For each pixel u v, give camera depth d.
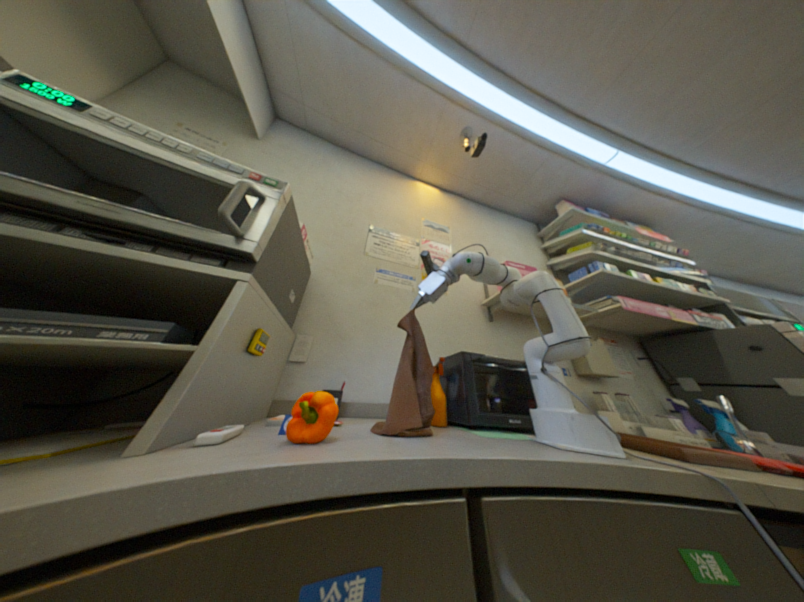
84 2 1.044
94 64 1.057
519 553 0.309
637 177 1.698
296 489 0.236
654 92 1.324
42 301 0.532
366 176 1.516
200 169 0.509
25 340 0.331
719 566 0.407
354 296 1.058
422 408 0.516
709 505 0.464
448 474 0.291
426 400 0.520
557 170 1.650
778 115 1.474
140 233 0.436
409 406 0.469
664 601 0.353
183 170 0.506
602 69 1.233
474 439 0.473
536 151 1.537
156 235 0.437
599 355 1.356
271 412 0.736
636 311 1.278
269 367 0.644
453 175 1.691
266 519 0.244
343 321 0.979
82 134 0.471
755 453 0.882
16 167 0.414
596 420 0.483
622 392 1.406
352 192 1.393
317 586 0.236
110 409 0.645
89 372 0.631
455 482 0.290
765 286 2.999
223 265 0.473
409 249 1.342
